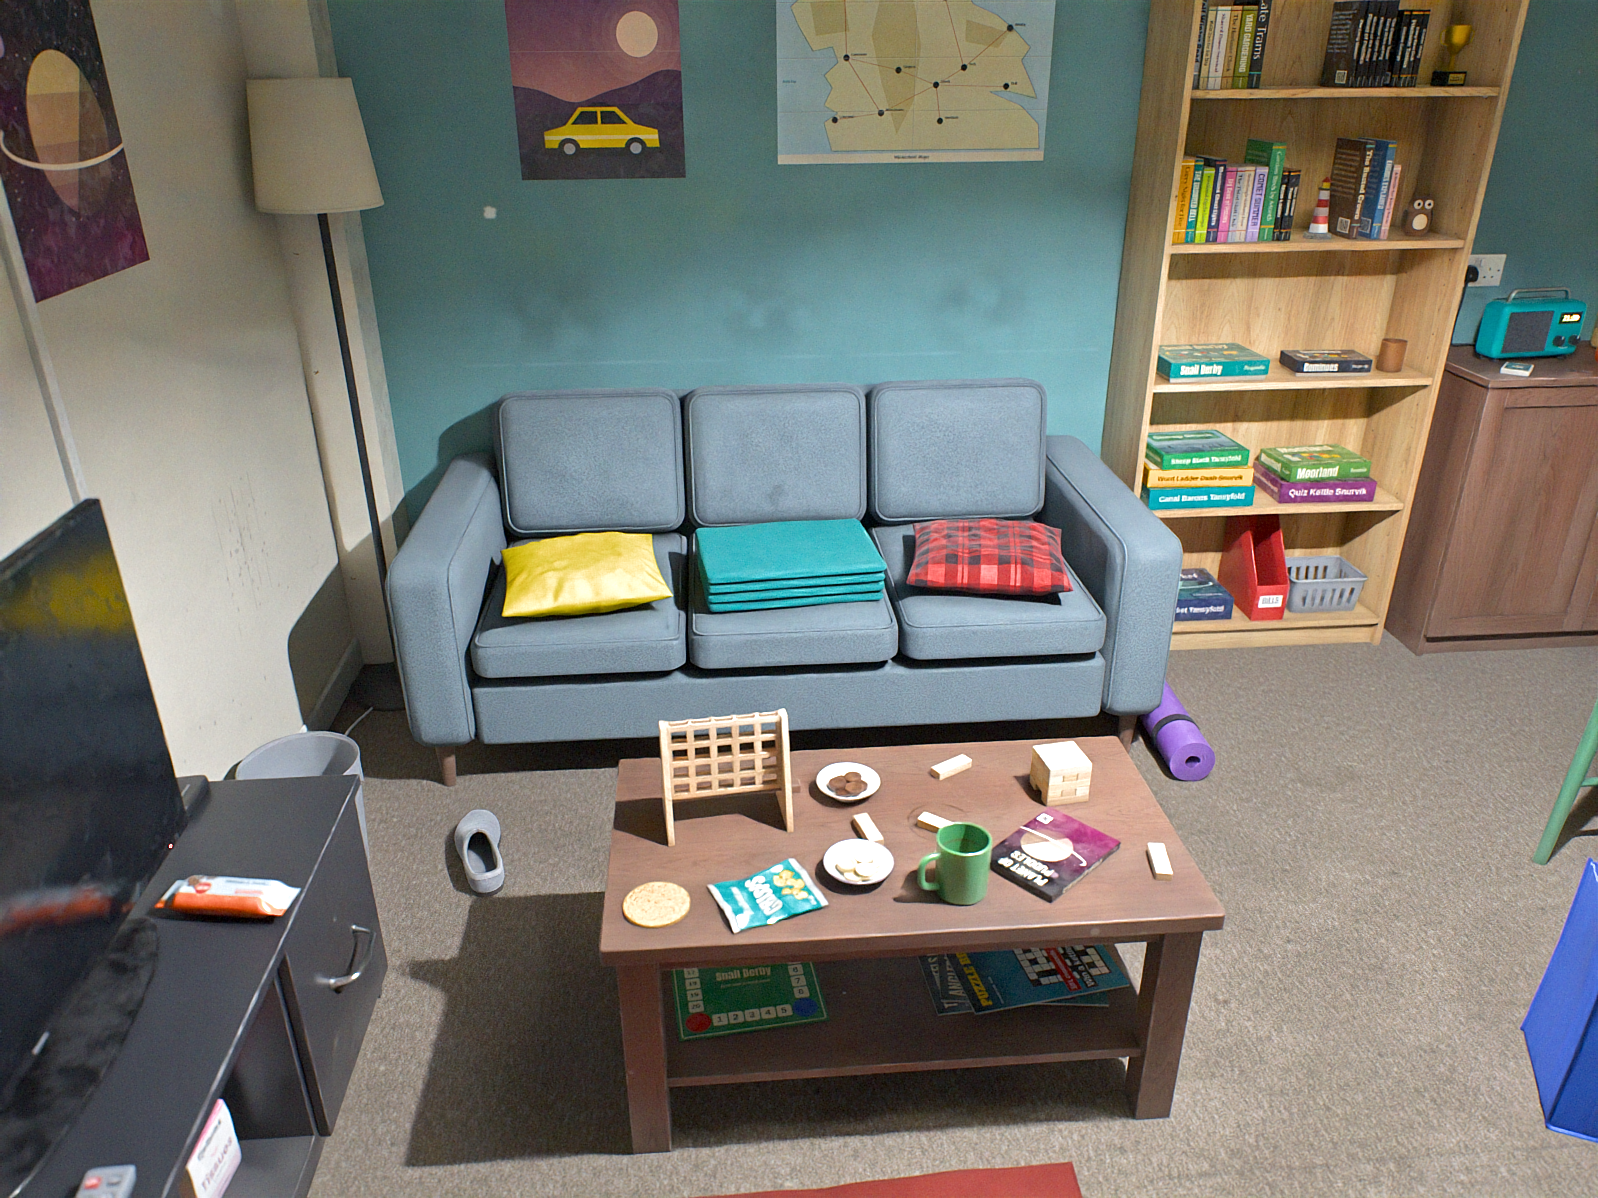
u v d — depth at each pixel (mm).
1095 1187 1807
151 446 2168
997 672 2731
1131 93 3022
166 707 2187
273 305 2809
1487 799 2729
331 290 2782
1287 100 3030
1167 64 2835
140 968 1561
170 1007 1512
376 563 3243
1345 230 2987
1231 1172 1829
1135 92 3022
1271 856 2542
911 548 2999
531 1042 2079
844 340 3238
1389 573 3340
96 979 1543
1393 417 3291
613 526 3083
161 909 1685
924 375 3298
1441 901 2405
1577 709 3095
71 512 1531
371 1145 1885
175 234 2300
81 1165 1298
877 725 2770
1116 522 2721
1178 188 2839
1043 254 3180
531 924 2360
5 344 1728
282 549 2807
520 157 2975
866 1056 1866
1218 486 3212
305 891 1722
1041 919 1713
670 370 3237
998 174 3082
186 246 2347
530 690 2658
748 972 2033
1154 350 3006
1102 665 2750
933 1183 1807
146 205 2185
